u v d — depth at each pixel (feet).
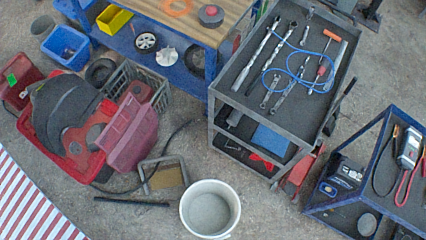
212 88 3.530
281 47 4.004
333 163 5.526
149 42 6.313
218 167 6.000
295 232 5.462
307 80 3.799
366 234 4.950
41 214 3.088
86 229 5.377
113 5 6.511
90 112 5.027
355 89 6.814
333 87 3.768
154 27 6.612
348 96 6.727
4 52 7.184
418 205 3.108
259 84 3.754
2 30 7.562
